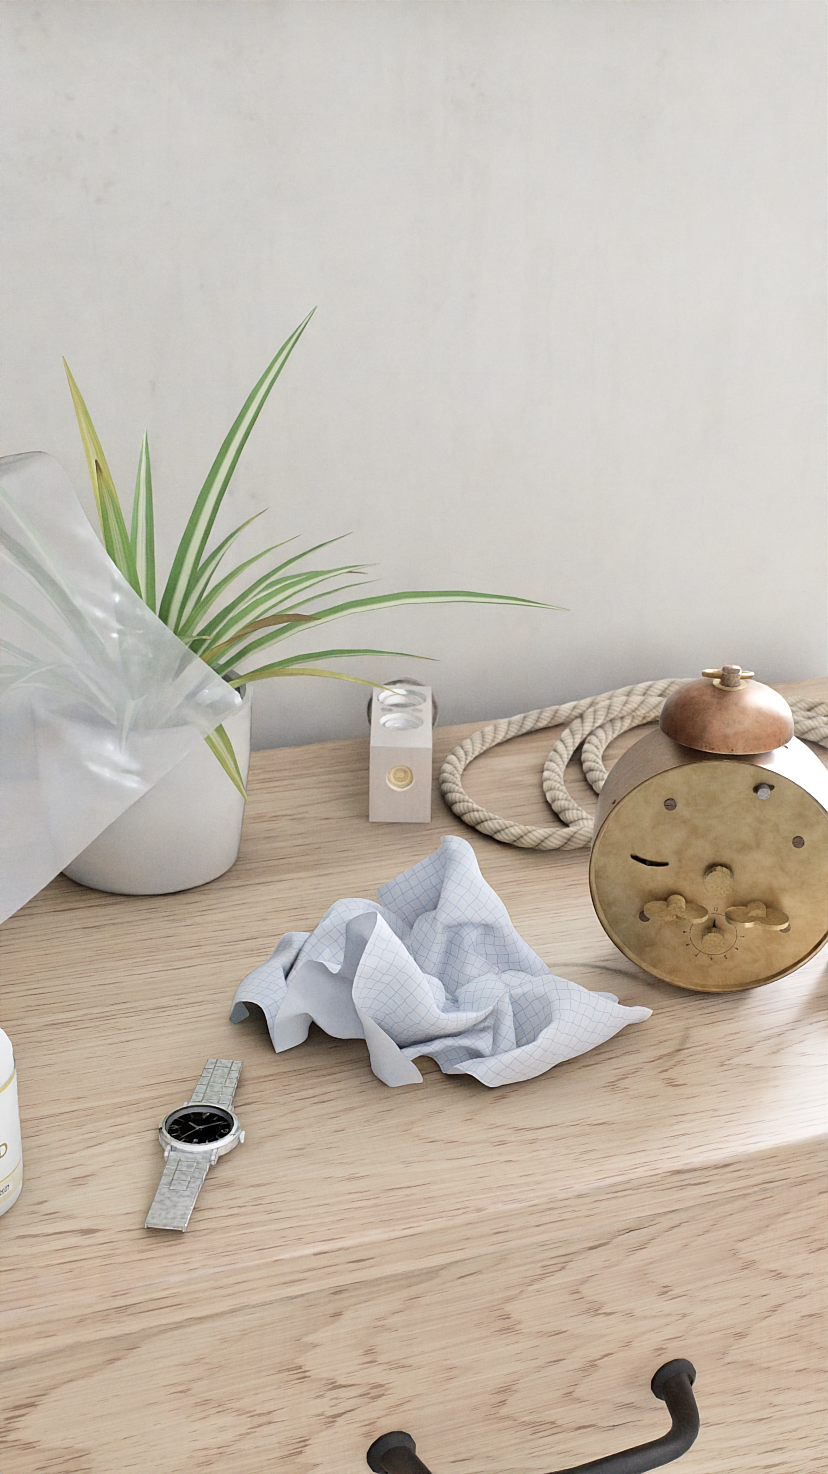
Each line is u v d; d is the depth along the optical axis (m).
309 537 1.138
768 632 1.277
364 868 1.016
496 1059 0.815
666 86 1.113
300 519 1.132
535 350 1.145
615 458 1.190
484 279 1.117
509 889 0.997
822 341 1.211
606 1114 0.814
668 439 1.198
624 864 0.881
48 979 0.906
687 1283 0.823
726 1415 0.863
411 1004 0.810
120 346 1.057
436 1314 0.780
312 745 1.161
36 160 1.006
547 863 1.025
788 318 1.197
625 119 1.111
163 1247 0.729
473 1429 0.811
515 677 1.222
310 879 1.003
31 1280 0.709
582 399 1.167
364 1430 0.789
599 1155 0.788
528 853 1.035
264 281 1.072
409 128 1.069
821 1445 0.893
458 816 1.075
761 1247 0.831
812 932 0.881
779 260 1.180
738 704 0.861
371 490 1.141
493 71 1.074
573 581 1.211
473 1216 0.752
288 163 1.053
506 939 0.889
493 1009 0.831
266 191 1.054
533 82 1.084
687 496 1.218
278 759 1.141
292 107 1.042
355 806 1.085
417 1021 0.812
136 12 0.996
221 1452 0.767
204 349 1.074
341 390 1.111
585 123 1.104
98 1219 0.743
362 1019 0.810
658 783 0.864
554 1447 0.832
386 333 1.108
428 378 1.127
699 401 1.196
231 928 0.954
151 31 1.002
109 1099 0.817
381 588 1.166
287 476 1.119
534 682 1.228
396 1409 0.791
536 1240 0.768
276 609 1.147
